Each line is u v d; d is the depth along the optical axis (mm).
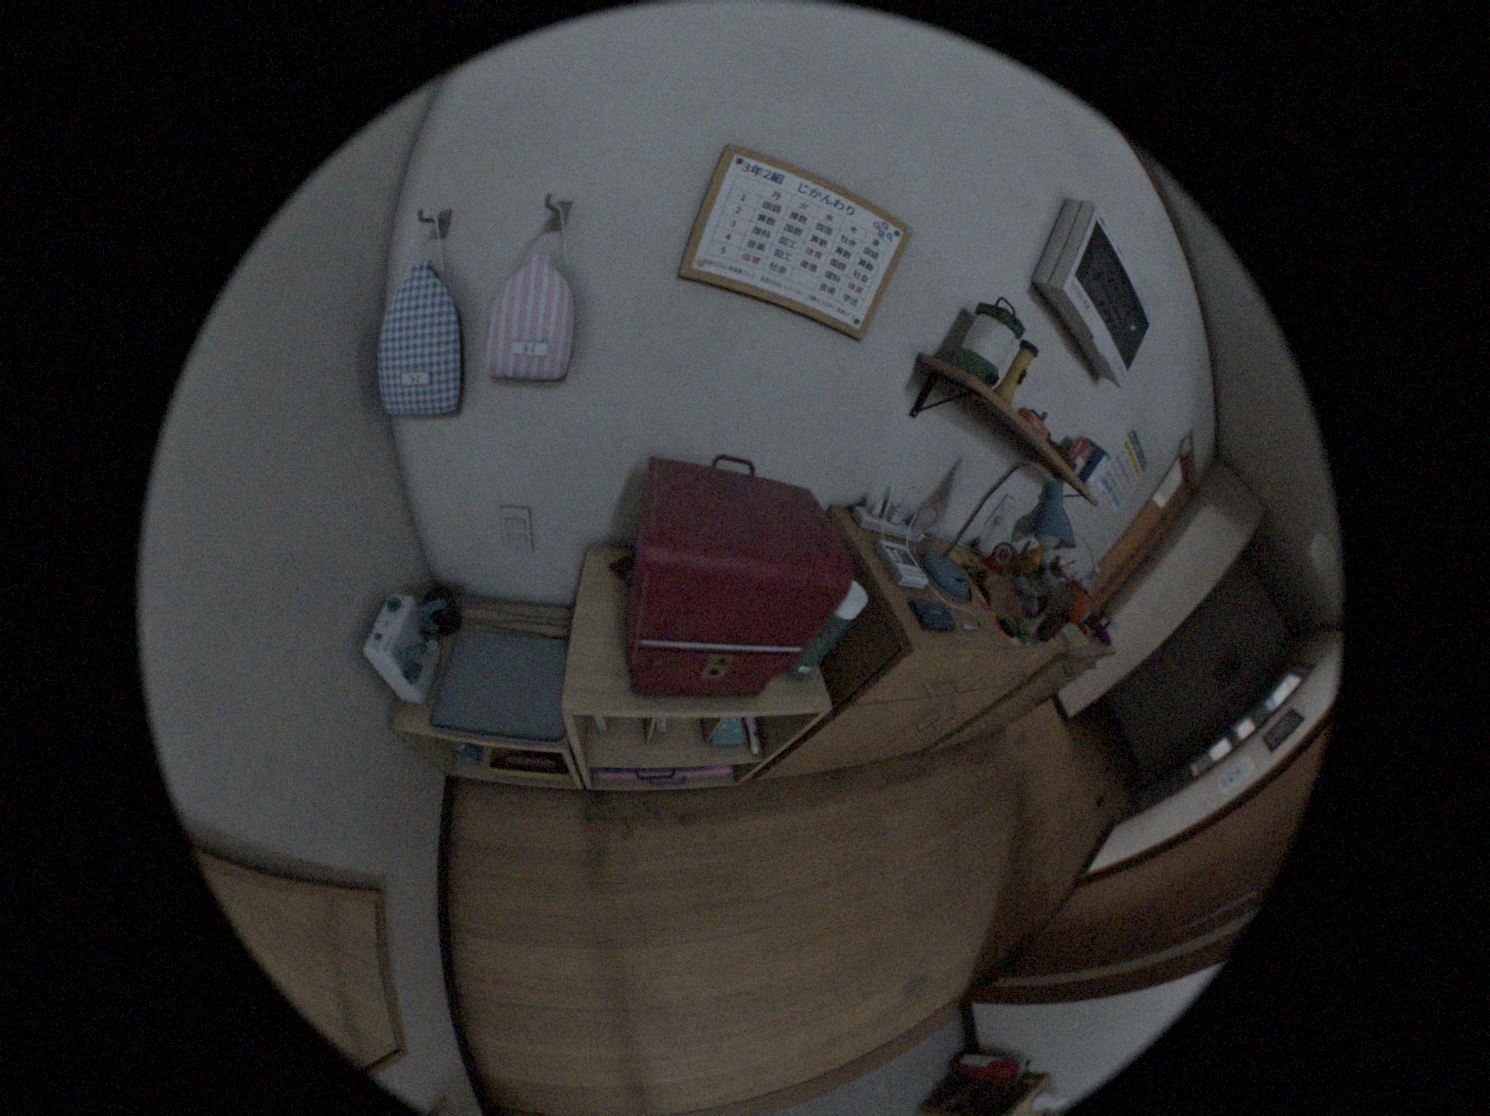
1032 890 1001
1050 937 710
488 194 190
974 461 766
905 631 562
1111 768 1863
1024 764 1615
